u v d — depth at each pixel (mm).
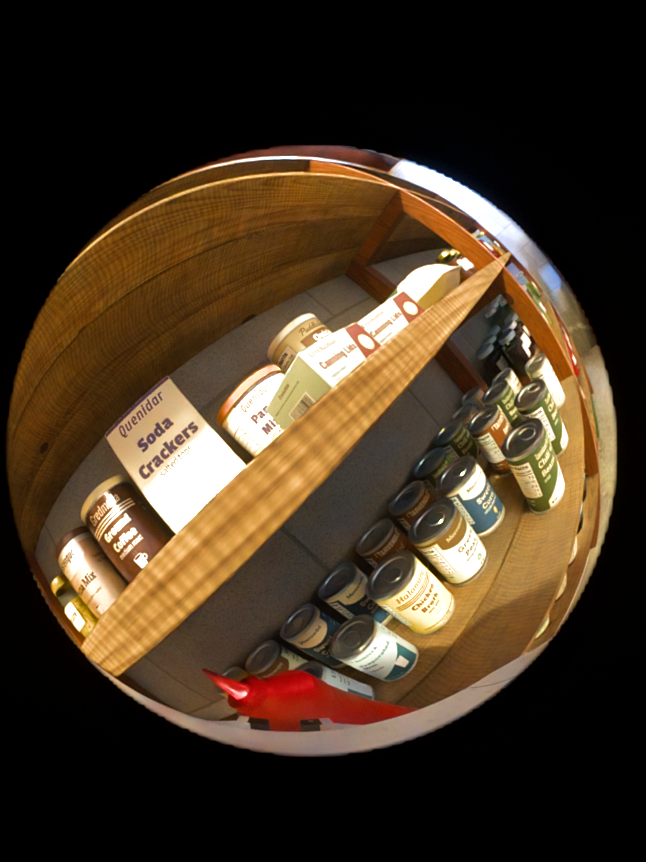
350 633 255
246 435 333
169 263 211
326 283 594
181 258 219
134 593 62
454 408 612
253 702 90
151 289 226
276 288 460
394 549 375
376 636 227
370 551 377
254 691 99
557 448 268
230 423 334
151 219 121
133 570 238
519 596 185
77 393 234
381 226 422
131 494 288
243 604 379
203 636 340
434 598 257
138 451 288
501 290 347
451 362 596
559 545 175
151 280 213
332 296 585
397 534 387
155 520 298
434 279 318
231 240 257
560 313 961
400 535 391
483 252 306
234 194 165
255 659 297
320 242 396
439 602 258
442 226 322
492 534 317
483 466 467
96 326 190
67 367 185
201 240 214
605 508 365
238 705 88
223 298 366
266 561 409
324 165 296
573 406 276
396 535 385
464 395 597
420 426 560
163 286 239
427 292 347
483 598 238
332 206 293
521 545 245
